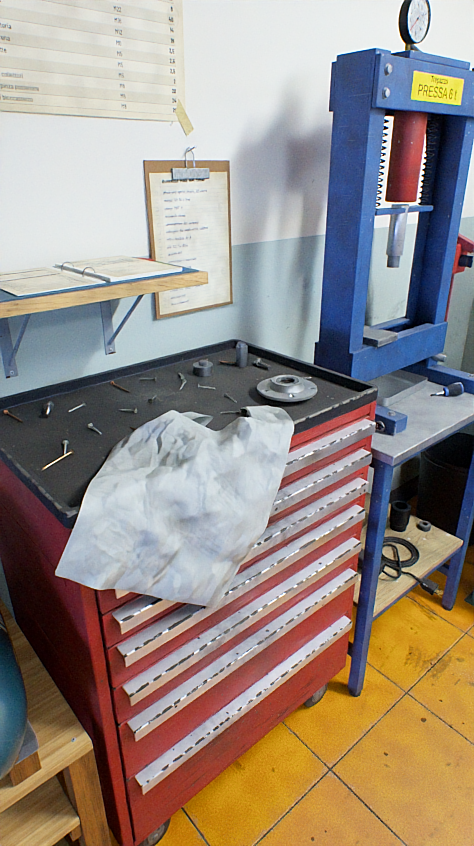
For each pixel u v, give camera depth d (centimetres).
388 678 160.0
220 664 102.9
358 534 125.7
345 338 129.1
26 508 87.0
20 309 79.7
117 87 102.3
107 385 117.7
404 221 131.7
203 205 122.7
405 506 174.8
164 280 94.1
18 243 100.1
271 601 105.4
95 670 83.9
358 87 108.3
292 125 132.7
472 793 130.3
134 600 83.8
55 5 91.3
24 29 89.6
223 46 114.0
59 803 95.2
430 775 134.2
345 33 134.1
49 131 97.3
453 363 230.1
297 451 98.0
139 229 115.1
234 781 133.2
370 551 132.2
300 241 147.4
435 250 149.9
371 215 118.4
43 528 82.4
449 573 178.4
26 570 100.5
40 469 85.1
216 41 112.6
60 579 82.8
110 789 99.1
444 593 182.4
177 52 107.7
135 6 99.7
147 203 113.7
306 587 112.0
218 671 101.4
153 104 107.9
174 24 105.5
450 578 178.7
